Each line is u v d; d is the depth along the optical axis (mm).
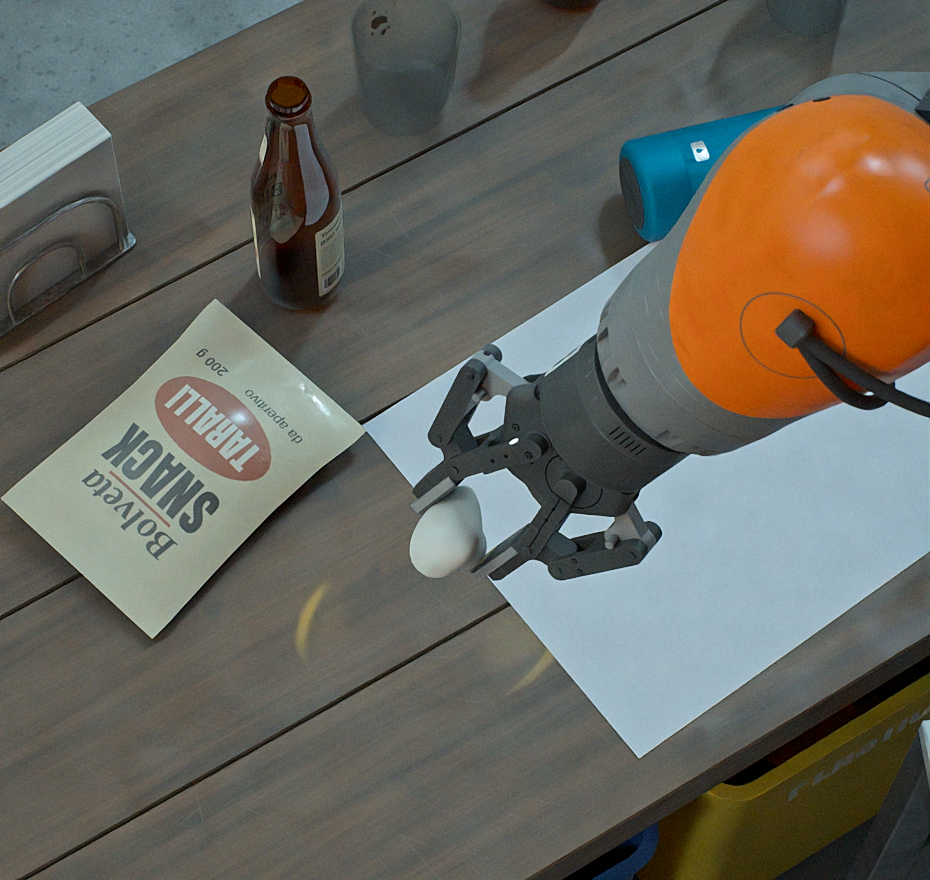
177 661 1638
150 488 1657
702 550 1679
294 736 1616
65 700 1625
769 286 1094
